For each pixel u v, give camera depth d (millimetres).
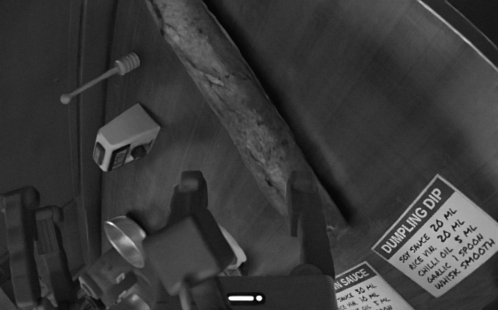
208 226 151
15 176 556
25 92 460
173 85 479
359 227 416
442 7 266
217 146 490
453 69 268
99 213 999
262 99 381
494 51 261
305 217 262
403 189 355
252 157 392
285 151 388
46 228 321
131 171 673
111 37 529
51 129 564
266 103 383
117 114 601
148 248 145
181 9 353
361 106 338
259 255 565
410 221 367
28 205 278
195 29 358
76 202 888
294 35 340
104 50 528
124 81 541
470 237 330
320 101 362
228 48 368
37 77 461
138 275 972
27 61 425
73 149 654
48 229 321
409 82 298
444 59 269
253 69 390
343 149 375
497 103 258
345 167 385
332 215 403
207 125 480
